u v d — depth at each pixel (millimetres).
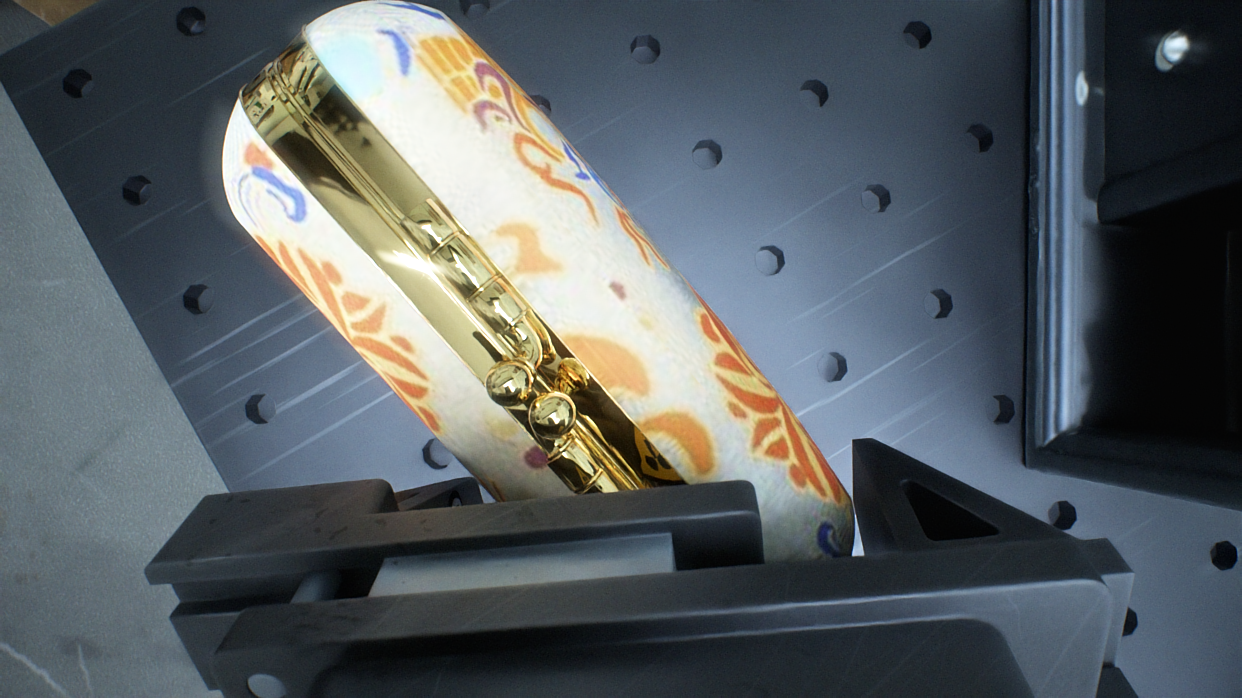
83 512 1008
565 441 131
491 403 135
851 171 325
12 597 999
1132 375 306
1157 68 281
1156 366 307
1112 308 307
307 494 120
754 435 140
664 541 103
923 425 322
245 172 131
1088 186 308
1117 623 120
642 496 108
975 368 324
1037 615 86
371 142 127
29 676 996
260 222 136
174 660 1004
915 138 327
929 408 322
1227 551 330
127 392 1017
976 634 84
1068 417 306
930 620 87
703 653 87
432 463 320
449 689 87
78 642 1000
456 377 135
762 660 85
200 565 109
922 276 325
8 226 1020
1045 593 85
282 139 127
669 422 135
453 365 134
